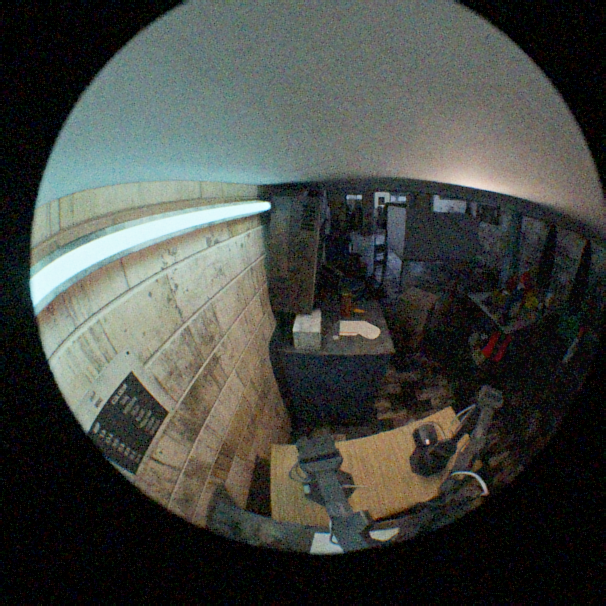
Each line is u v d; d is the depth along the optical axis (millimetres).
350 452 481
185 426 233
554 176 77
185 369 315
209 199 451
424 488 196
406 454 412
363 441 530
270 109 120
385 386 1588
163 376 238
